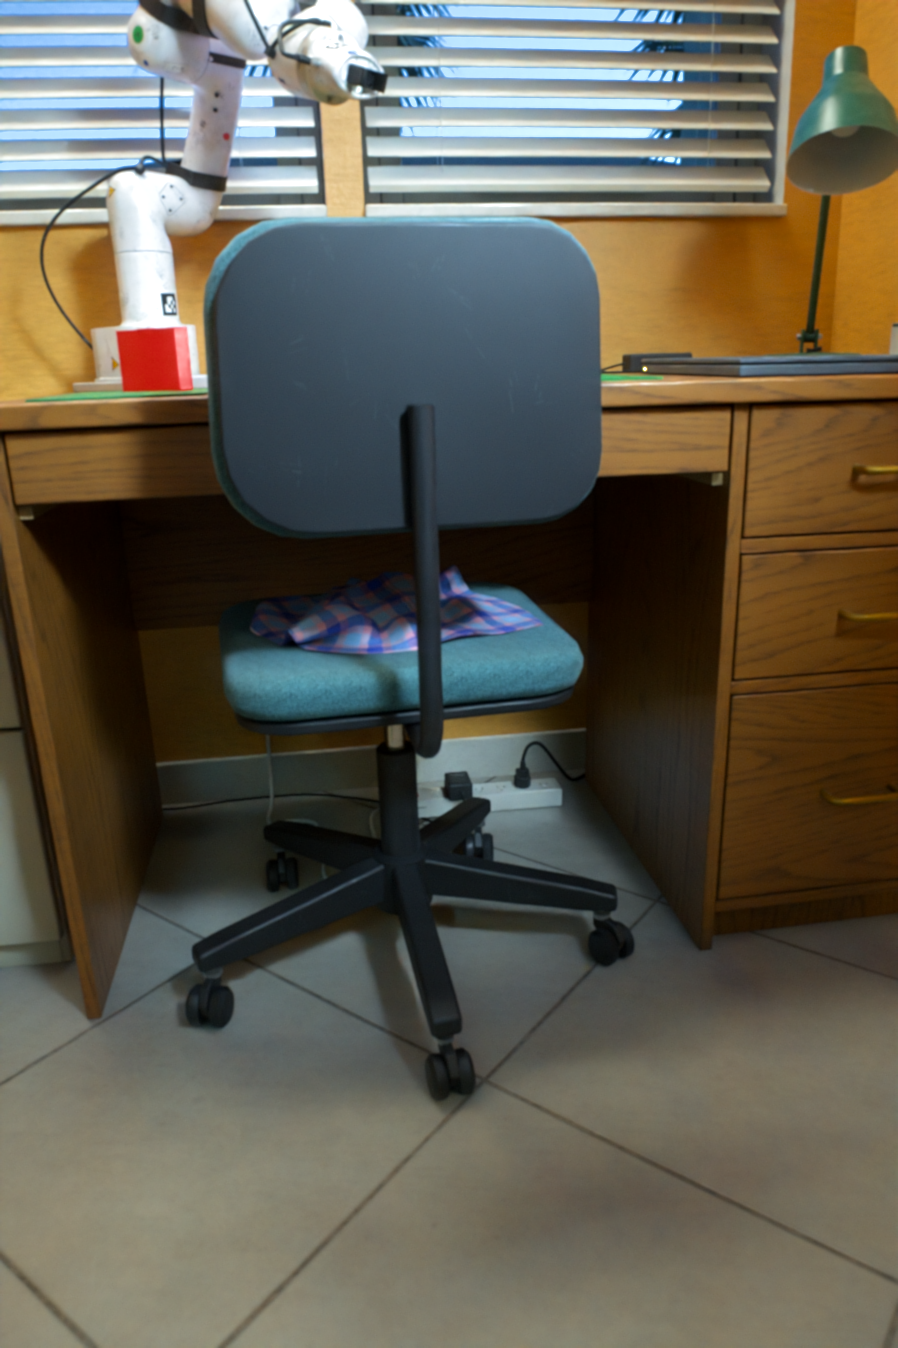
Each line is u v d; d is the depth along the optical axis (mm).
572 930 1345
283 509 855
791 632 1159
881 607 1167
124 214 1280
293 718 981
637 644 1458
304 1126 1009
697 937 1293
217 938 1166
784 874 1269
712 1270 832
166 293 1330
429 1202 912
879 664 1191
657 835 1428
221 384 812
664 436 1062
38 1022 1181
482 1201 911
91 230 1468
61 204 1554
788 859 1262
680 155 1585
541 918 1376
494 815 1692
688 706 1268
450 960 1286
